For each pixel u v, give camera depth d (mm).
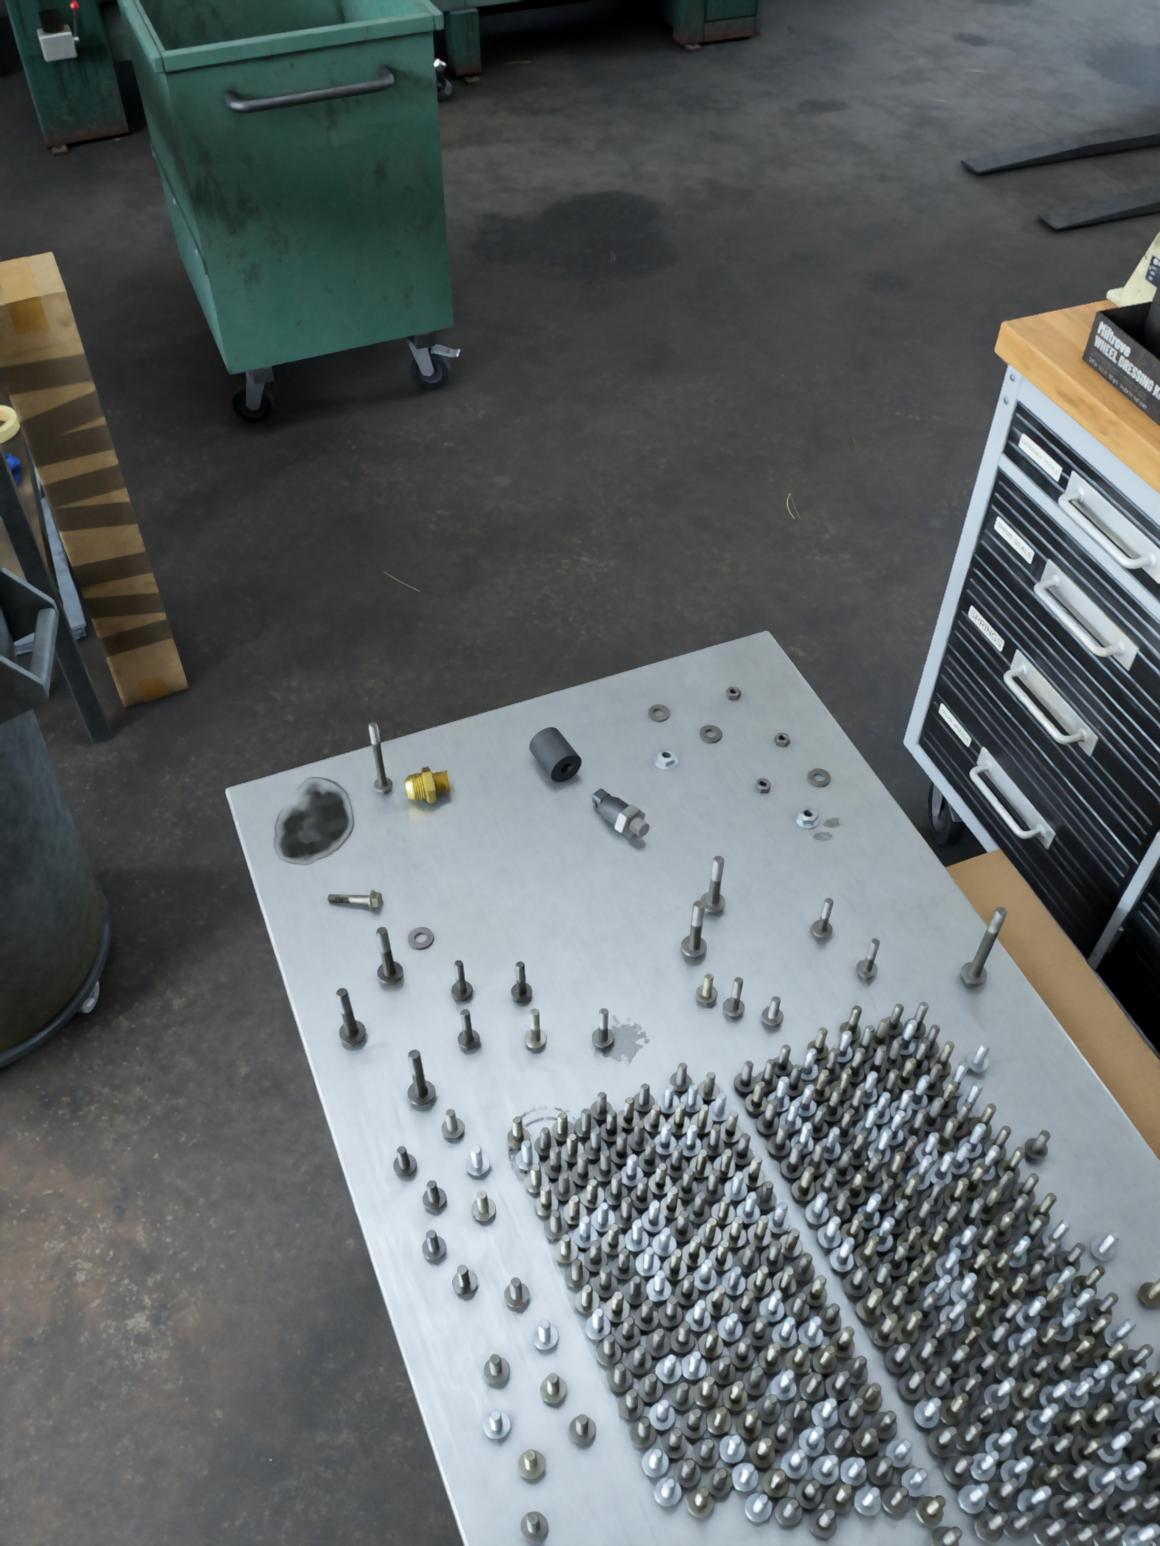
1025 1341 850
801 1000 1056
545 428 3119
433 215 2847
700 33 4789
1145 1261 911
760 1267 875
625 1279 898
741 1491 813
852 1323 884
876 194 3984
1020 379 1654
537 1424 840
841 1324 884
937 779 2155
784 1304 893
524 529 2860
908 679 2554
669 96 4494
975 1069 1006
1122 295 1646
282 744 2433
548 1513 805
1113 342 1516
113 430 3118
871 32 4955
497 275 3621
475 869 1143
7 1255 1787
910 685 2543
